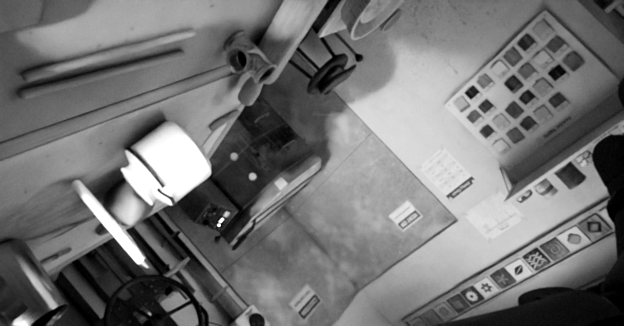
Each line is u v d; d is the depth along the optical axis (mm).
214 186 2634
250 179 2629
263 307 3187
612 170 149
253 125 2714
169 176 660
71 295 2559
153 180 652
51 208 667
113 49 480
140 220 761
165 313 2091
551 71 2455
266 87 3444
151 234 3090
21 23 360
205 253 3193
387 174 3196
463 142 2862
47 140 529
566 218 2718
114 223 642
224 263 3225
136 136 686
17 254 633
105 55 471
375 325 3615
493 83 2625
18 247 642
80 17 415
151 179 653
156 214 3067
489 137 2747
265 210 2733
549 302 68
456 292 3274
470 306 3258
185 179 676
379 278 3593
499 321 67
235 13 614
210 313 2991
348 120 3195
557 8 2359
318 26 2341
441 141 2931
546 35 2407
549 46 2418
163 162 657
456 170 2950
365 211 3404
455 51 2688
